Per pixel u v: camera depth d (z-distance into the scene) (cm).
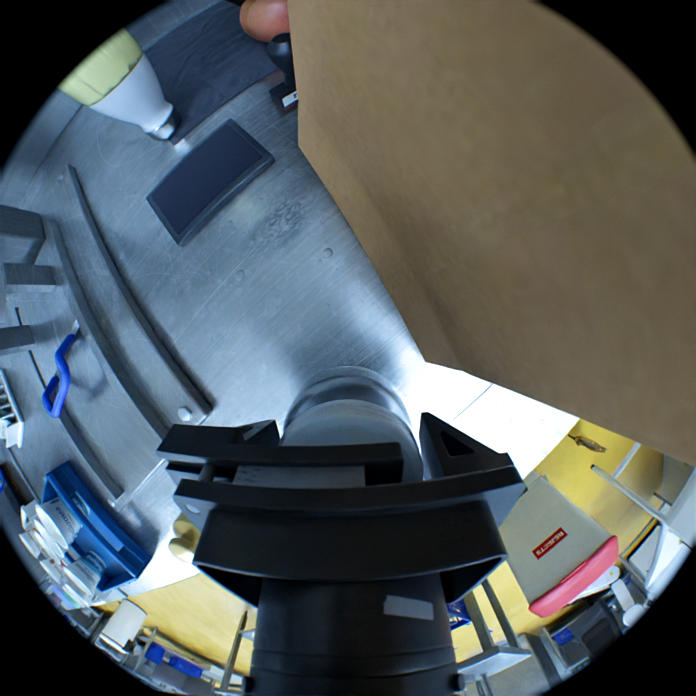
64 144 15.1
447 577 8.2
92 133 15.5
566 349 5.8
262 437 11.3
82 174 16.5
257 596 7.5
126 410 18.9
